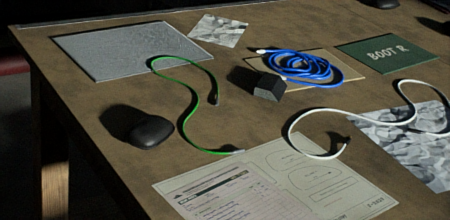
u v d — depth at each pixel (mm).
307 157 1332
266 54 1769
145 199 1133
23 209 2298
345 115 1521
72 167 2560
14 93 3001
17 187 2401
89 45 1644
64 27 1732
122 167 1207
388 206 1220
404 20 2194
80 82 1475
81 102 1396
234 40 1822
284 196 1199
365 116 1531
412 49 1961
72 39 1661
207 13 1980
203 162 1261
